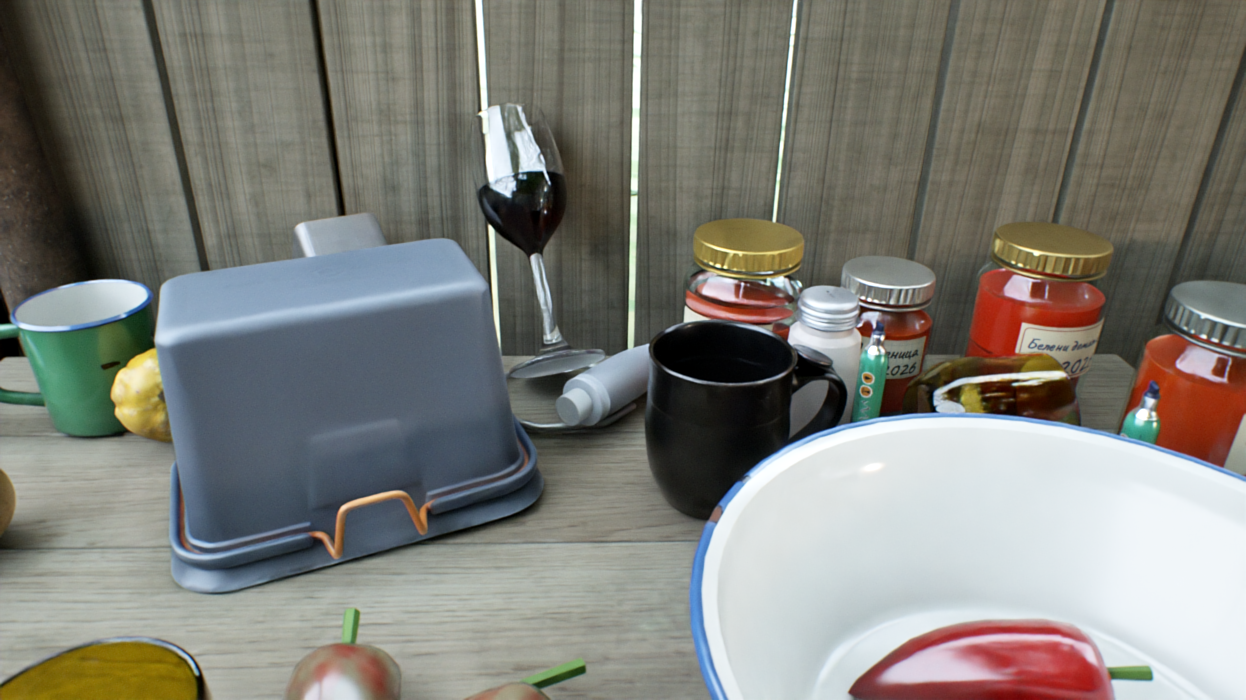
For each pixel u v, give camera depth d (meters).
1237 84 0.708
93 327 0.548
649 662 0.413
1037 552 0.442
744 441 0.472
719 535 0.362
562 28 0.664
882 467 0.443
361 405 0.459
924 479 0.448
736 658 0.334
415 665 0.409
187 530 0.460
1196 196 0.756
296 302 0.437
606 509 0.521
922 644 0.385
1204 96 0.707
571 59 0.674
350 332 0.440
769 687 0.357
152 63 0.664
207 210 0.717
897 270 0.610
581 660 0.386
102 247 0.728
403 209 0.724
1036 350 0.580
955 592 0.446
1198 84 0.702
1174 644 0.407
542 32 0.665
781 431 0.486
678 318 0.779
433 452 0.485
